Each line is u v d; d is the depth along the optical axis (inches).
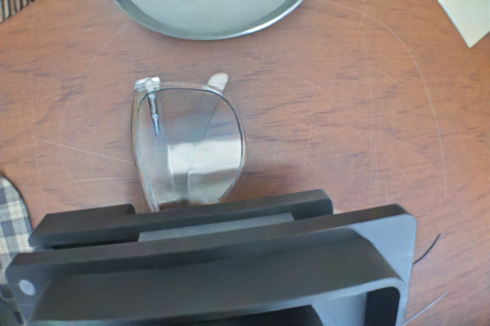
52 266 3.15
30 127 6.31
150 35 6.29
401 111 6.69
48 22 6.12
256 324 2.73
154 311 2.69
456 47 6.63
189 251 3.27
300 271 3.06
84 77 6.29
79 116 6.36
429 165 6.82
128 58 6.31
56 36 6.16
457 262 7.09
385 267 2.97
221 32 5.98
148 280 3.10
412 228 3.53
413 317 7.11
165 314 2.65
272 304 2.71
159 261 3.27
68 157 6.42
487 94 6.76
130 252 3.29
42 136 6.34
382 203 6.84
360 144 6.70
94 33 6.21
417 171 6.82
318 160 6.69
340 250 3.29
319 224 3.49
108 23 6.21
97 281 3.11
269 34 6.42
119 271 3.25
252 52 6.43
